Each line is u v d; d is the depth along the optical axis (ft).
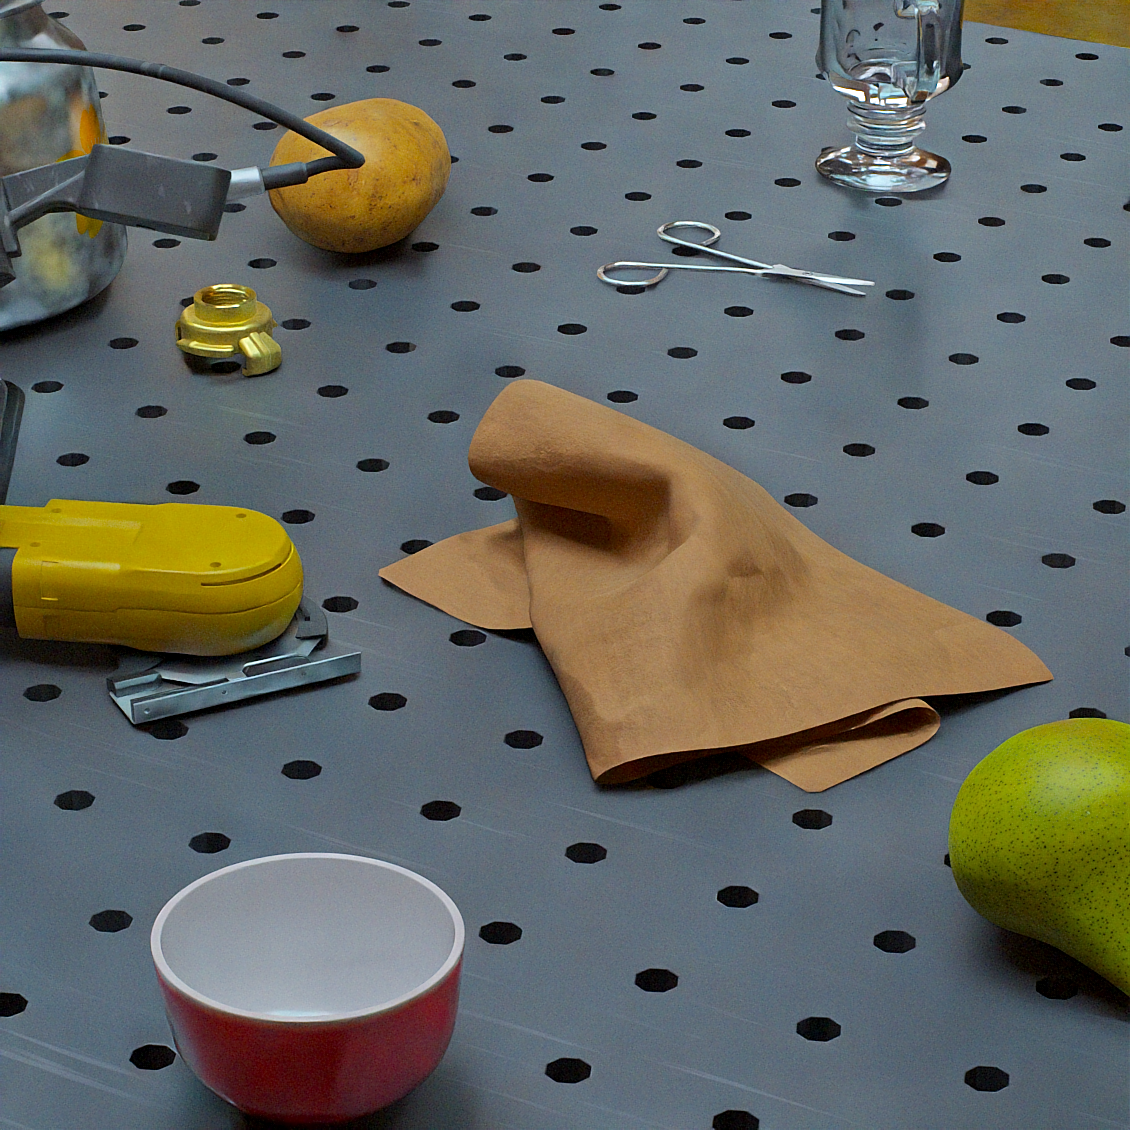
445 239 4.533
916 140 4.908
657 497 3.449
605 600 3.329
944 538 3.703
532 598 3.475
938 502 3.786
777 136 4.920
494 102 5.059
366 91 5.108
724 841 3.123
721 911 3.013
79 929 2.984
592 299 4.336
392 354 4.172
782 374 4.118
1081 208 4.653
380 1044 2.598
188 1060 2.664
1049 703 3.362
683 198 4.678
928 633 3.427
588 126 4.958
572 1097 2.754
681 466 3.417
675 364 4.143
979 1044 2.820
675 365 4.140
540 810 3.175
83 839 3.124
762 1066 2.793
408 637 3.492
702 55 5.273
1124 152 4.869
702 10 5.495
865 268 4.439
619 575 3.493
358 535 3.709
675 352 4.197
